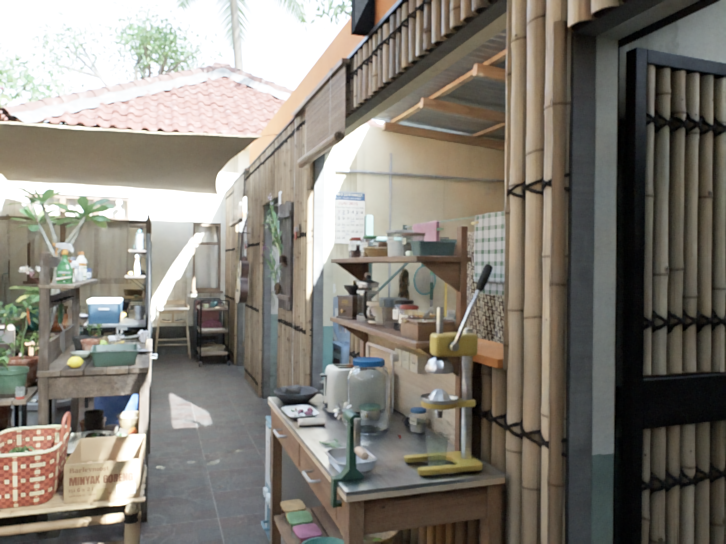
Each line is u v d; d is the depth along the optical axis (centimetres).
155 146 553.2
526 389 173.2
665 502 175.3
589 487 163.5
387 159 515.9
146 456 326.5
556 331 160.5
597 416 164.3
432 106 436.9
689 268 176.4
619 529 181.7
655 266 172.8
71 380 315.4
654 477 171.2
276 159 553.3
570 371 161.5
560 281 160.3
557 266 160.5
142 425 325.8
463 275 196.8
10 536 307.8
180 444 468.9
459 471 176.7
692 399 175.2
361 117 355.2
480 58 363.4
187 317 948.1
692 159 176.4
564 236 160.9
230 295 891.0
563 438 161.1
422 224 316.0
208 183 793.2
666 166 172.5
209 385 700.6
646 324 169.7
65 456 274.5
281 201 528.9
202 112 963.1
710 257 178.8
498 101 444.8
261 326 630.3
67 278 324.7
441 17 232.5
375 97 312.2
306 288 430.5
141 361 345.4
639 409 168.3
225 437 489.3
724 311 181.0
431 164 529.4
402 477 173.4
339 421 235.4
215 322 873.7
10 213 868.0
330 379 244.3
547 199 164.5
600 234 164.4
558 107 160.4
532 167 171.8
